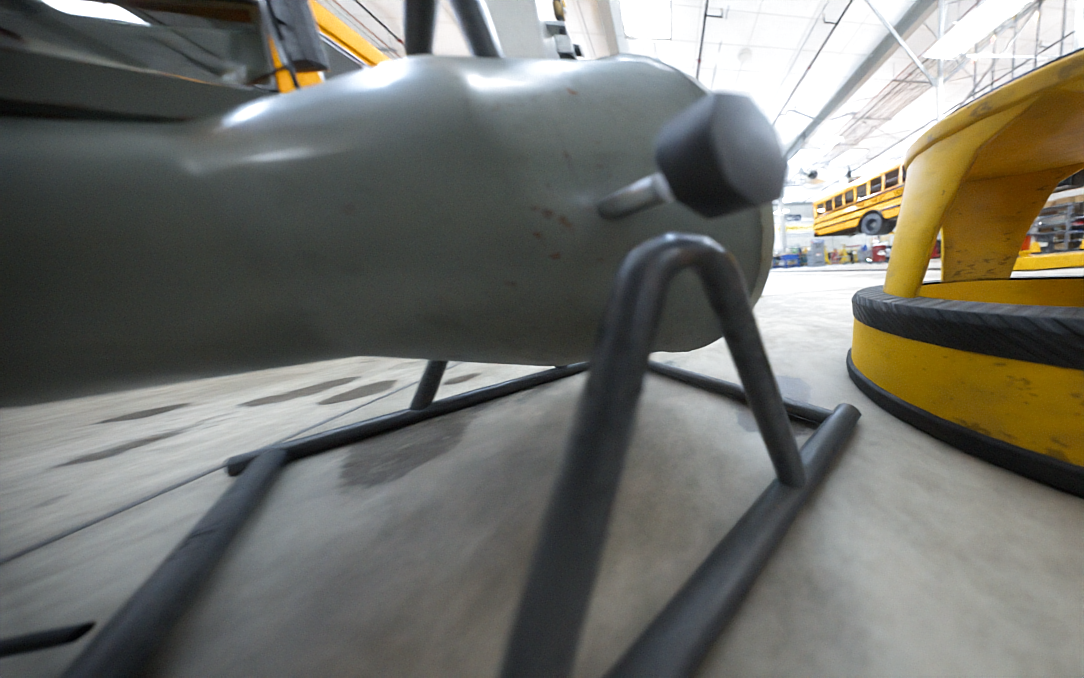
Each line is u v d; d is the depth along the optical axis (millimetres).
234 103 118
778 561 138
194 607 135
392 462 239
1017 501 162
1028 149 276
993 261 410
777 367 401
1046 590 119
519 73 132
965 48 4981
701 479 195
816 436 209
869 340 296
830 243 21763
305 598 135
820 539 147
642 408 305
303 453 254
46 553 171
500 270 123
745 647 107
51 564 163
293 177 100
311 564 152
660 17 3961
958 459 198
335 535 170
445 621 122
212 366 113
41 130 88
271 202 98
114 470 255
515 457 234
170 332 97
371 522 178
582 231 129
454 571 143
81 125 94
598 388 75
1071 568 126
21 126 87
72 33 2069
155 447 292
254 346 113
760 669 101
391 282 114
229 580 147
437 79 117
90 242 83
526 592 67
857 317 326
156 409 401
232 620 128
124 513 200
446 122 111
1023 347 173
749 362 126
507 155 114
